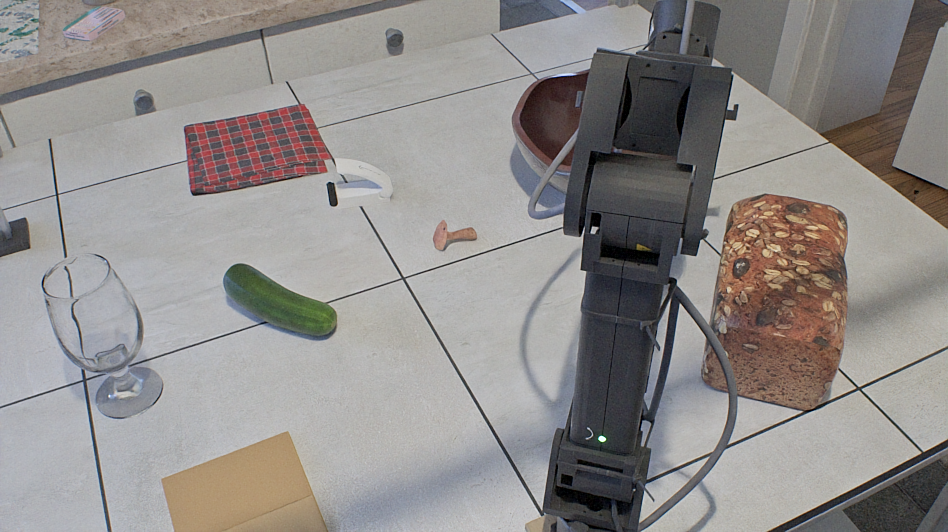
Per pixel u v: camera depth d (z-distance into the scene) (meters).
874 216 1.120
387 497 0.814
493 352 0.950
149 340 0.972
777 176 1.188
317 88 1.386
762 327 0.825
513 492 0.816
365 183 1.160
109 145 1.272
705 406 0.890
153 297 1.025
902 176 2.578
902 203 1.140
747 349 0.843
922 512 1.722
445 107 1.338
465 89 1.378
